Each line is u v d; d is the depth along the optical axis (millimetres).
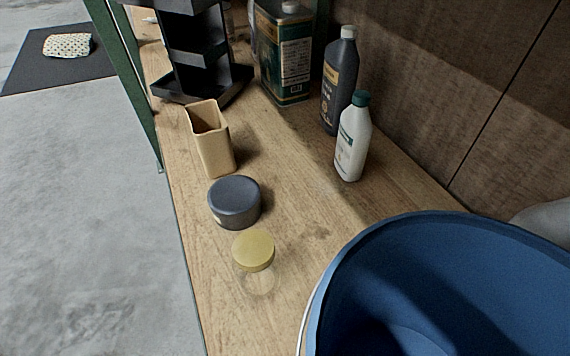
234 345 426
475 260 305
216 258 522
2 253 751
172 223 815
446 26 538
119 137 1081
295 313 457
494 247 285
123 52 687
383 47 705
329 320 275
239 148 731
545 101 431
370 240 269
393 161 698
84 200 873
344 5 792
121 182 924
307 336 205
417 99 657
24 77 1395
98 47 1634
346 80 640
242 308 462
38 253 751
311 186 642
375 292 363
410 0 592
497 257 290
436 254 317
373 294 365
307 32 730
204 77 881
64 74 1415
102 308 656
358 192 630
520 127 474
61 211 844
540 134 450
